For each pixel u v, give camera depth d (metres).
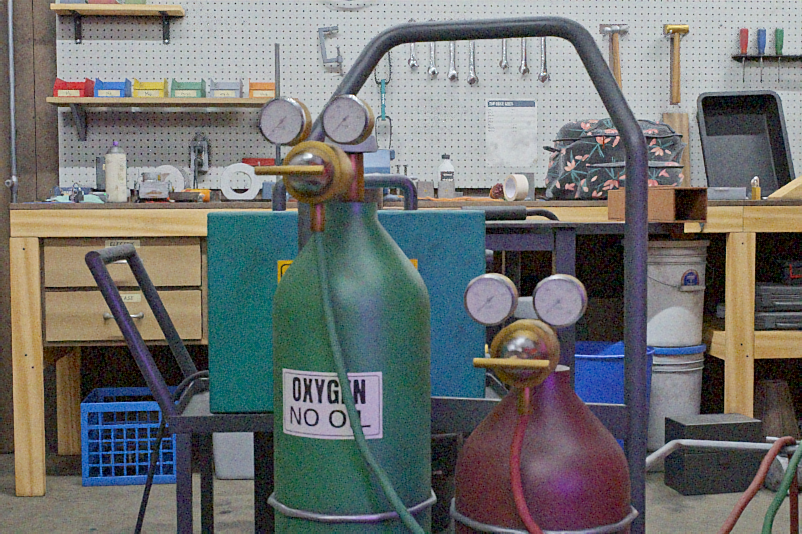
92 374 4.270
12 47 4.128
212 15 4.208
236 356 1.611
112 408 3.759
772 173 4.304
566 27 1.361
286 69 4.240
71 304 3.632
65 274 3.625
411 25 1.418
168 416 1.546
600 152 3.772
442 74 4.286
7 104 4.192
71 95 3.966
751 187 4.281
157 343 3.678
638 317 1.287
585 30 1.355
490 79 4.302
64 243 3.620
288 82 4.243
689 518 3.348
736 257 3.775
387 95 4.274
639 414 1.293
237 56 4.223
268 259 1.607
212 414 1.674
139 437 4.297
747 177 4.293
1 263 4.222
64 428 4.231
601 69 1.325
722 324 4.092
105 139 4.202
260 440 1.988
